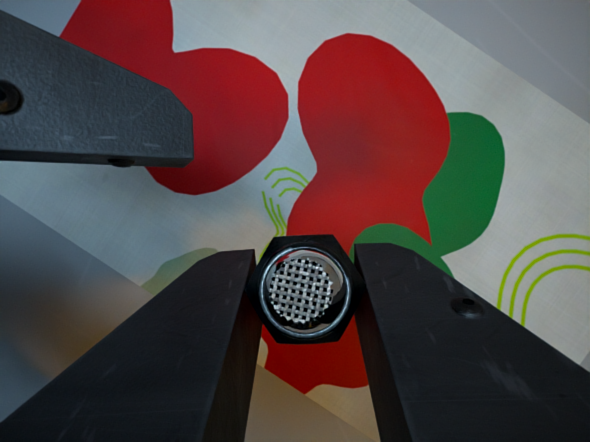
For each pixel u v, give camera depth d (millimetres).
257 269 77
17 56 65
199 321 71
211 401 53
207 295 79
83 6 180
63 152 69
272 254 76
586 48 179
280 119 181
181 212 185
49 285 190
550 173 180
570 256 182
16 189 186
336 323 71
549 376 53
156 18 180
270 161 182
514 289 183
